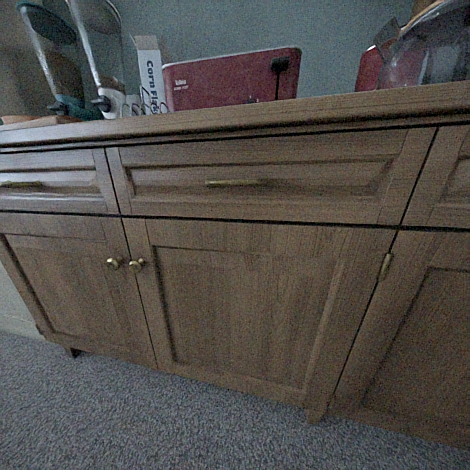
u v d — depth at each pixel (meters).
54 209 0.385
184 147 0.272
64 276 0.469
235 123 0.227
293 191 0.265
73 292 0.487
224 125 0.231
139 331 0.483
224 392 0.593
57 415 0.539
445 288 0.264
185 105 0.428
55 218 0.394
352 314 0.314
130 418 0.530
